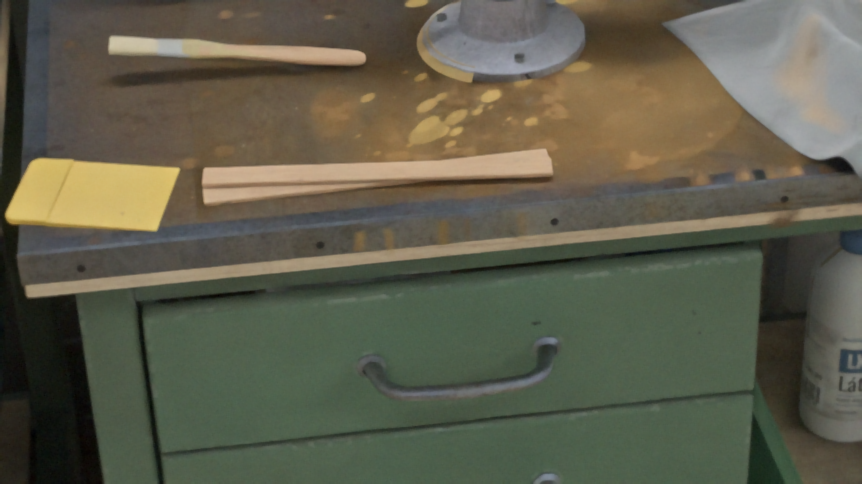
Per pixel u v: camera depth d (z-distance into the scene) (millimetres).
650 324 1593
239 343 1555
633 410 1638
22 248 1457
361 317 1556
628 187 1495
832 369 2196
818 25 1593
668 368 1619
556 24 1652
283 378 1578
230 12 1712
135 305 1535
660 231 1511
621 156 1527
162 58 1657
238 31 1687
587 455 1657
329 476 1636
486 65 1614
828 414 2229
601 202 1488
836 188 1506
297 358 1569
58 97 1614
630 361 1611
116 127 1578
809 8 1618
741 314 1599
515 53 1620
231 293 1743
